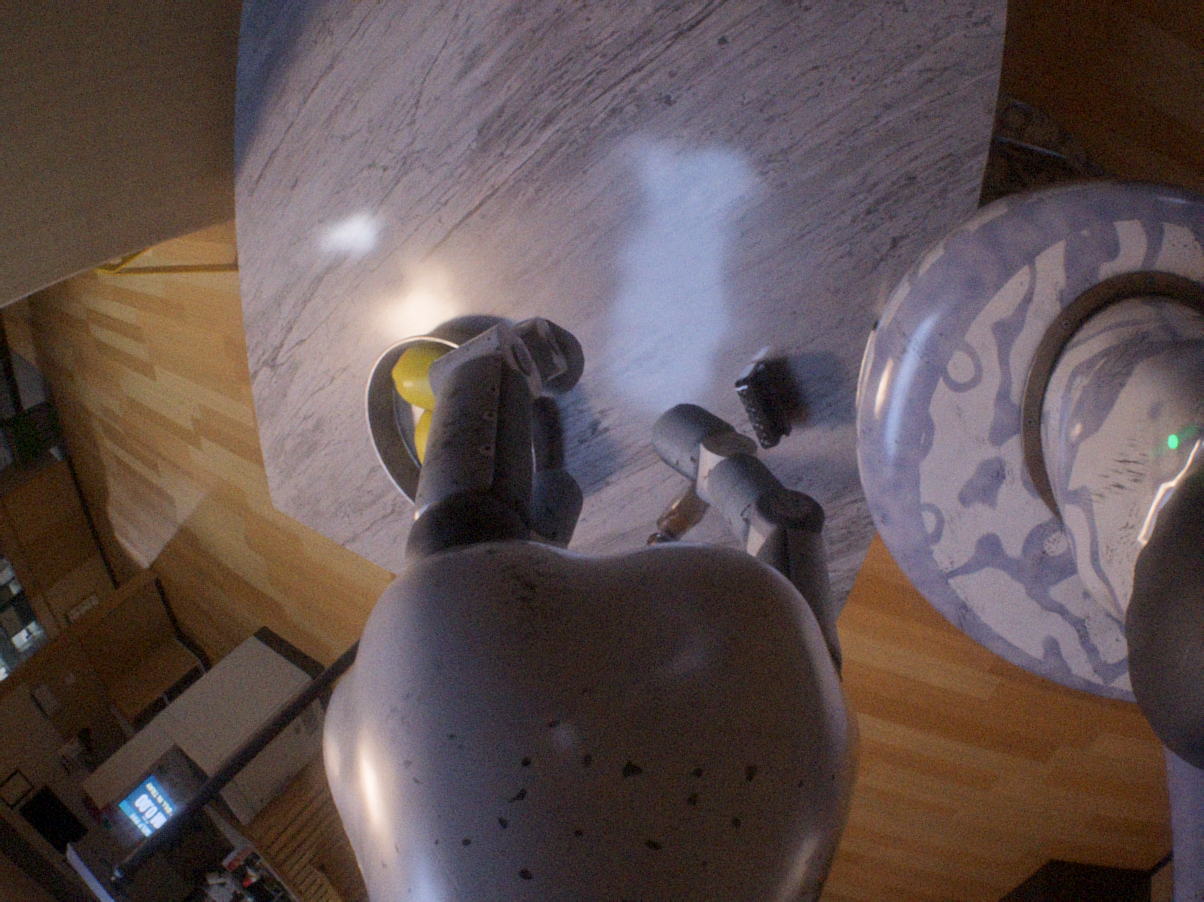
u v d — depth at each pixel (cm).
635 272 56.5
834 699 8.0
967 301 28.9
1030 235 25.9
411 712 6.9
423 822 6.2
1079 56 77.2
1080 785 142.2
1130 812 135.9
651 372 60.3
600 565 8.3
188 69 62.2
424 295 68.0
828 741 7.4
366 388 78.5
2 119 39.4
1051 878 148.6
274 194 71.6
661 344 58.6
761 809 6.5
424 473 10.4
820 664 8.0
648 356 59.7
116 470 354.6
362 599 254.3
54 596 413.5
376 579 242.0
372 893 6.6
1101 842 145.7
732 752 6.7
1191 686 11.3
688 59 45.5
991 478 31.7
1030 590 33.1
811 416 55.2
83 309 290.1
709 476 17.7
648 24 45.3
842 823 7.4
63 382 357.6
